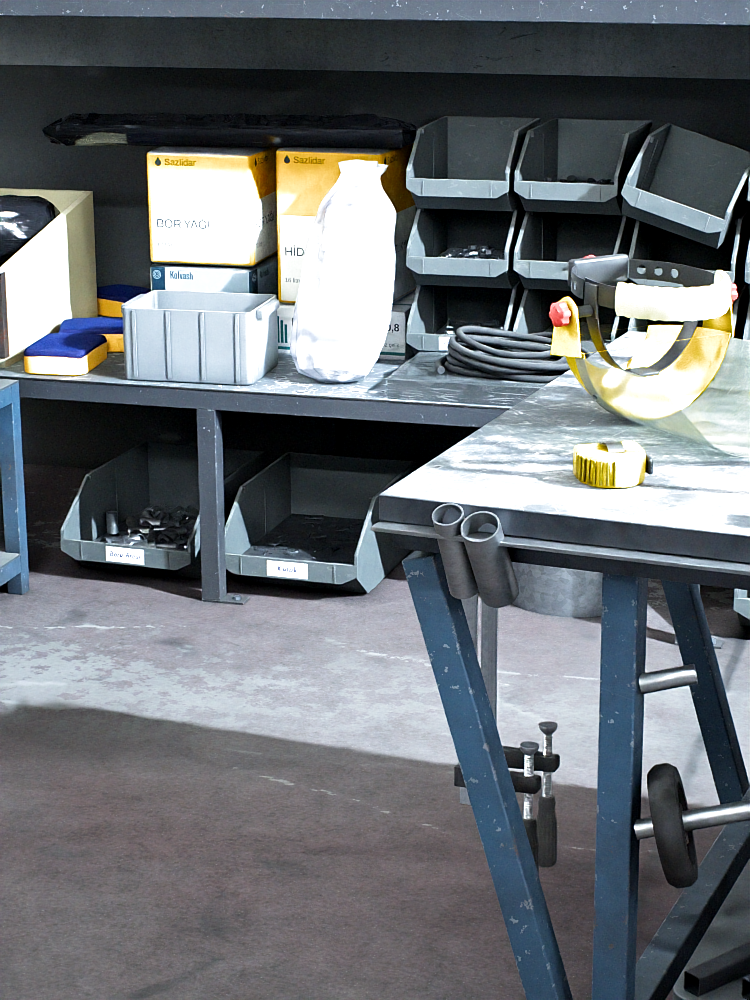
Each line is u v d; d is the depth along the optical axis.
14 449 4.411
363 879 3.217
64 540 4.561
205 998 2.877
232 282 4.581
